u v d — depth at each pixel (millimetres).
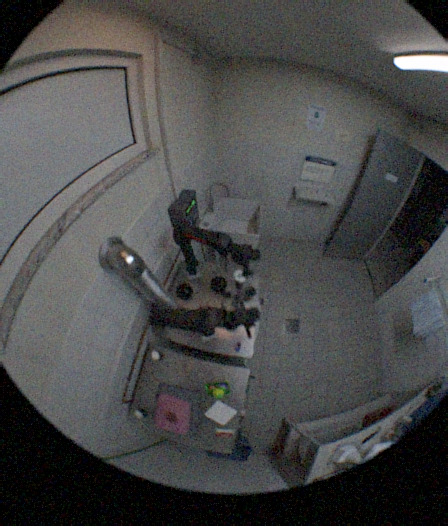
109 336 403
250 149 1754
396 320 960
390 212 1466
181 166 1032
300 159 1713
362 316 1422
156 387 431
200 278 1005
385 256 2141
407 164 1019
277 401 812
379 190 1361
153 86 525
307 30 380
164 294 675
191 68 779
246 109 1458
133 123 546
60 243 264
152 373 493
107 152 465
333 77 996
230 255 650
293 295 1815
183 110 875
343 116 1252
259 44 715
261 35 558
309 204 2090
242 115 1509
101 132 403
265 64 1084
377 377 665
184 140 996
